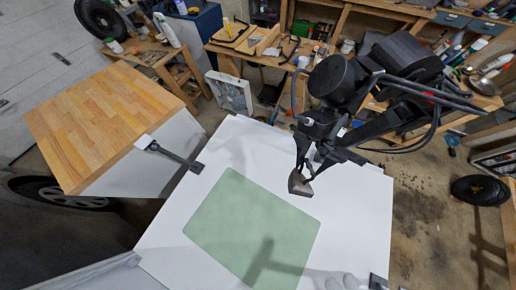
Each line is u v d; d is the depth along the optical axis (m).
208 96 1.850
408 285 1.012
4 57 1.216
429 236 1.161
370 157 1.517
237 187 0.564
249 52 1.123
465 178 1.261
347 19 2.003
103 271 0.360
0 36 1.159
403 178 1.405
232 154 0.636
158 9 1.225
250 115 1.732
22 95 1.388
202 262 0.452
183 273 0.438
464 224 1.198
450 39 0.855
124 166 0.606
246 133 0.687
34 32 1.312
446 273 1.038
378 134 0.356
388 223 0.503
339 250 0.467
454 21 1.396
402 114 0.308
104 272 0.363
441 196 1.317
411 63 0.138
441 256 1.092
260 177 0.587
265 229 0.496
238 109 1.683
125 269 0.409
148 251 0.464
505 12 1.252
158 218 0.513
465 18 1.344
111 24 1.186
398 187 1.363
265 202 0.538
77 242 0.634
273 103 1.826
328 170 0.600
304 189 0.270
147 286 0.393
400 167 1.461
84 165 0.523
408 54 0.142
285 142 0.664
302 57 0.995
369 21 1.915
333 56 0.164
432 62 0.141
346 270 0.441
